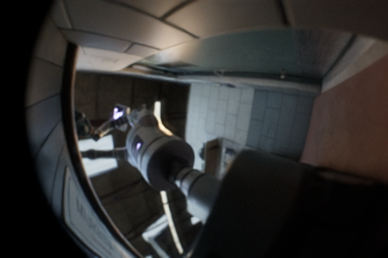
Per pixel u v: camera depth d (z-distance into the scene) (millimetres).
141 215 2636
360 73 242
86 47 243
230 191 155
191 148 705
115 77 2077
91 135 440
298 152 1557
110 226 265
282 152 1677
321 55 462
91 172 1432
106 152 673
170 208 4234
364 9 67
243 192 147
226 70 1287
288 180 140
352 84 303
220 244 117
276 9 142
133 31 222
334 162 339
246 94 1973
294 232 117
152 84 3240
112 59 509
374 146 139
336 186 112
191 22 208
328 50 393
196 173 499
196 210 2770
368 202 70
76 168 207
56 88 114
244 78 1329
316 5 107
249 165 173
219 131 2251
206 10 167
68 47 148
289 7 130
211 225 138
